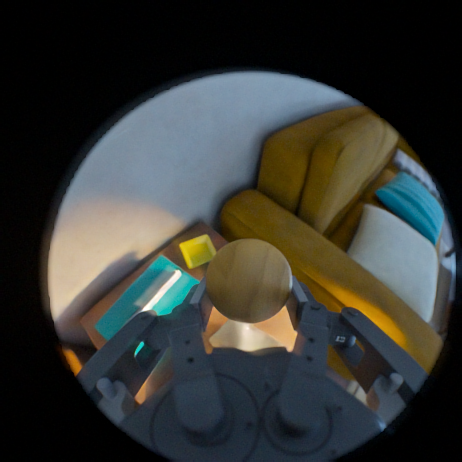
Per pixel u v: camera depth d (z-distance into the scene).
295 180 0.507
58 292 0.322
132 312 0.357
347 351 0.090
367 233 0.666
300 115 0.592
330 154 0.397
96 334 0.393
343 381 0.931
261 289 0.111
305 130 0.504
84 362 0.417
